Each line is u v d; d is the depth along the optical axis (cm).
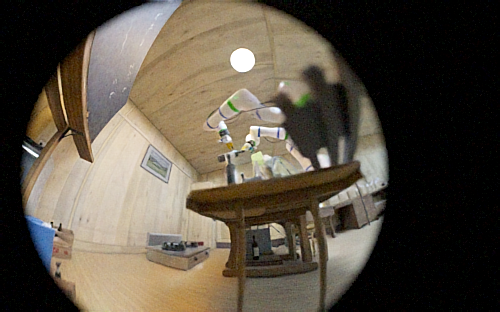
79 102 27.5
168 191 257.9
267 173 48.2
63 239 44.0
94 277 39.7
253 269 81.2
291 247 109.2
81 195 89.7
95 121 65.6
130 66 61.8
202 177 442.2
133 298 36.3
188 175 359.8
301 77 11.5
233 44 100.1
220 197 54.8
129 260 101.5
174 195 276.4
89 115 52.2
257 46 96.8
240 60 104.0
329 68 81.9
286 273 65.4
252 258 105.0
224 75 149.7
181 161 337.8
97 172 115.2
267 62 117.5
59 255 34.9
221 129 99.7
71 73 15.3
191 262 113.8
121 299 31.4
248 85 162.5
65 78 15.4
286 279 57.8
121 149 157.1
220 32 84.4
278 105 15.9
